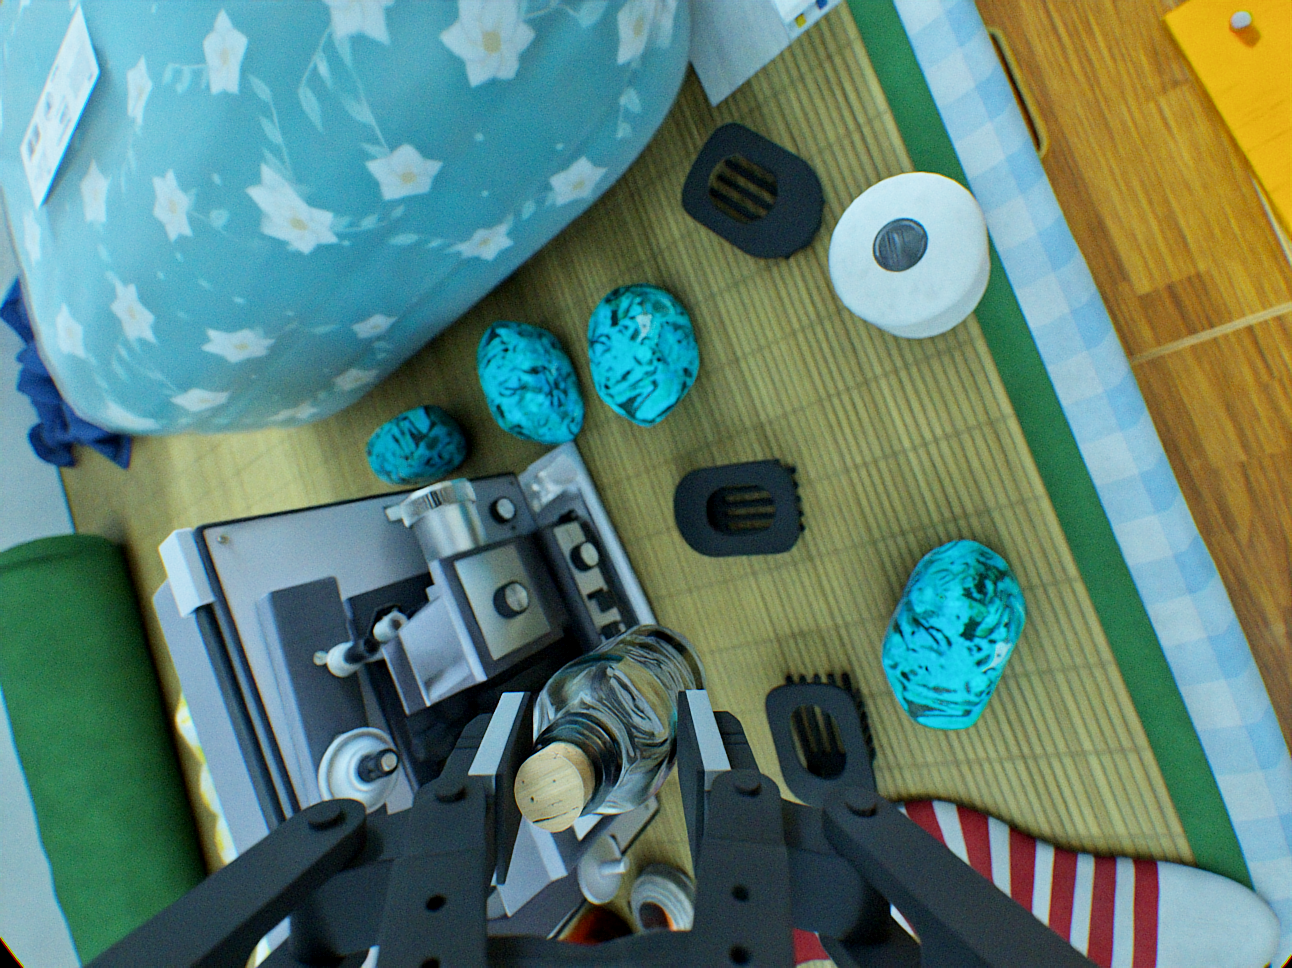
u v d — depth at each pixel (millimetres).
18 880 919
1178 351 675
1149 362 689
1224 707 301
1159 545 307
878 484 367
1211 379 664
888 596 371
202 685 334
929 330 294
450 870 79
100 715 832
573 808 119
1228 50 618
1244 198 635
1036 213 319
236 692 293
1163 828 314
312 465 663
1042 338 321
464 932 70
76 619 838
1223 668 300
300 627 308
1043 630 331
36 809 805
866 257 256
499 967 72
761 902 75
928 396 348
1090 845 331
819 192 343
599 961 73
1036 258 320
